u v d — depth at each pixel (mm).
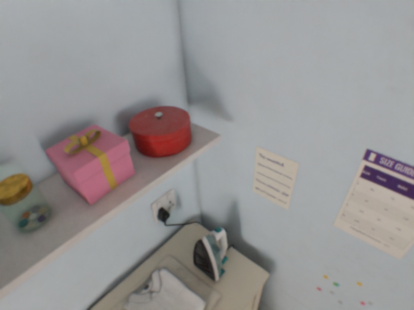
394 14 385
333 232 753
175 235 1169
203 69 770
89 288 884
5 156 509
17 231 473
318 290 961
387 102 472
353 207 655
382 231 627
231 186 996
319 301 997
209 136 723
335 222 726
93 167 494
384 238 632
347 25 449
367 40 440
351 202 652
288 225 883
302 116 625
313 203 749
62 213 511
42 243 451
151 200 968
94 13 537
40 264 423
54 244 449
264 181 846
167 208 1057
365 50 451
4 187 433
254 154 813
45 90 526
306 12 488
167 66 770
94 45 571
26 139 533
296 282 1040
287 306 1211
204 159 1027
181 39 765
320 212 748
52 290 749
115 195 548
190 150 672
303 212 798
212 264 903
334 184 663
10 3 398
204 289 941
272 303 1308
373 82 472
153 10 651
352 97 517
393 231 603
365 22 425
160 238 1123
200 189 1184
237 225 1124
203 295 923
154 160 643
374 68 457
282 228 915
